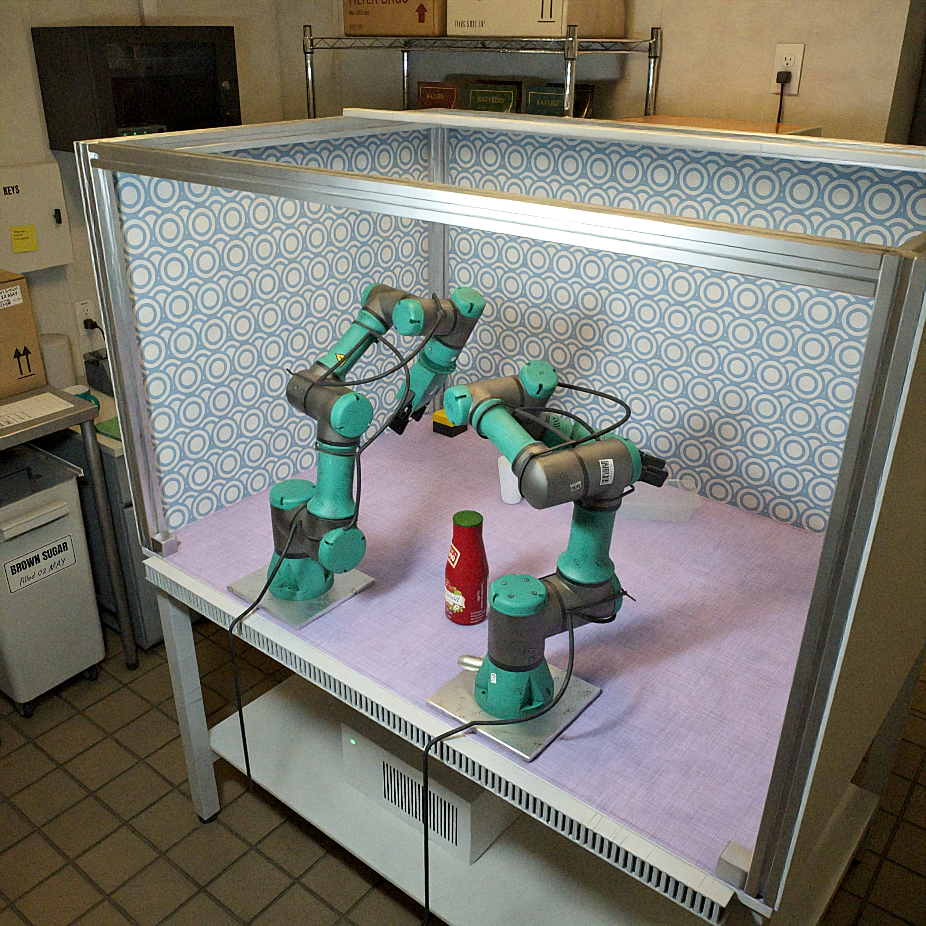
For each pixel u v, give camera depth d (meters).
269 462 2.095
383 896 2.020
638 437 2.149
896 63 2.041
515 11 2.165
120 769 2.362
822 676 0.944
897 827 2.200
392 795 1.914
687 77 2.352
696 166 1.833
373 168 2.088
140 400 1.725
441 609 1.675
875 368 0.803
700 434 2.039
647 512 2.018
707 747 1.353
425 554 1.851
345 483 1.522
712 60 2.297
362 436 2.328
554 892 1.763
